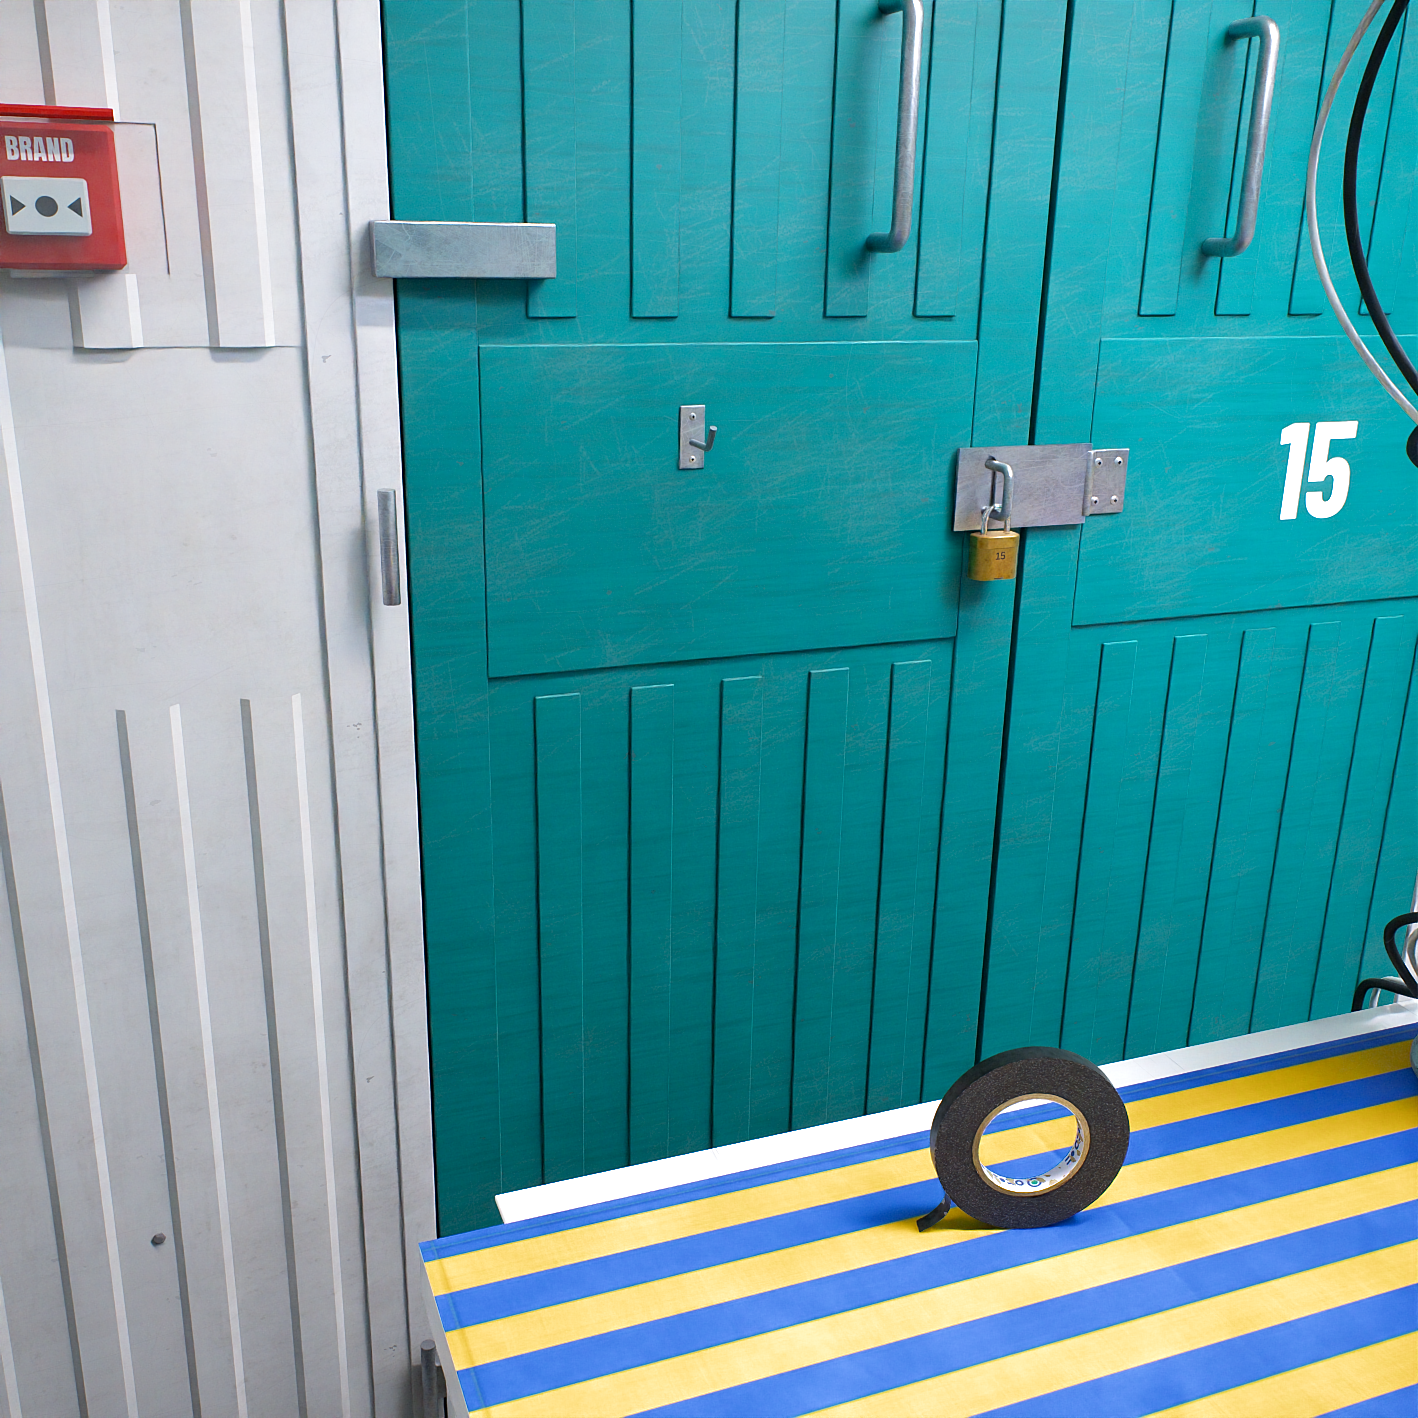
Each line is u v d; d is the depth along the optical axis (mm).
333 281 1086
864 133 1194
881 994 1467
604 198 1139
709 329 1201
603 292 1161
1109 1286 787
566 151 1115
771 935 1402
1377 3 842
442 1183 1350
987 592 1368
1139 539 1411
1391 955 1055
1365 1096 966
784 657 1317
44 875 1140
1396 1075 991
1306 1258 812
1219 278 1358
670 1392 710
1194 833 1555
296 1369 1362
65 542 1080
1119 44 1250
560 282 1143
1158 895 1559
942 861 1443
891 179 1218
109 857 1159
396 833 1229
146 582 1108
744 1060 1431
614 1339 743
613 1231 822
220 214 1045
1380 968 1716
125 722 1127
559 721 1254
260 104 1038
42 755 1113
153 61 1007
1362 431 1468
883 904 1434
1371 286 913
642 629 1255
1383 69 1355
